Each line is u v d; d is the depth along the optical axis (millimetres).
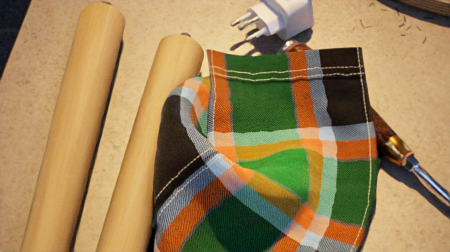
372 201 648
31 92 711
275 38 743
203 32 746
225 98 681
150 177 633
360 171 660
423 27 751
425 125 697
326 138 677
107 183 666
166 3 763
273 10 727
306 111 688
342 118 672
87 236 642
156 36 743
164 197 614
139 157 640
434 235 645
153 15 756
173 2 764
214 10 759
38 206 622
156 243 614
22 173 670
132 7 760
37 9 758
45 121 696
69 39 741
